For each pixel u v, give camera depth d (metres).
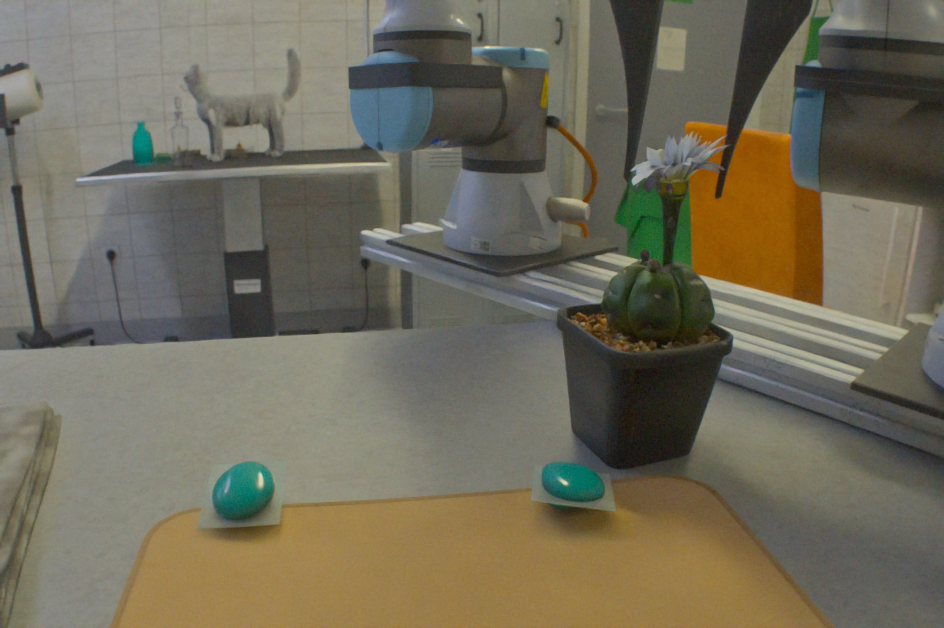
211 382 0.475
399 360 0.519
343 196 3.022
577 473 0.323
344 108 2.897
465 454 0.387
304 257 3.078
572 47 2.984
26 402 0.433
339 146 2.947
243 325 2.664
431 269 0.727
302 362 0.513
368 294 3.190
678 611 0.257
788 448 0.386
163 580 0.271
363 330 3.201
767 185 1.546
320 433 0.408
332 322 3.196
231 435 0.403
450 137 0.605
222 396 0.454
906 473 0.352
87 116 2.692
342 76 2.850
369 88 0.578
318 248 3.077
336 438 0.403
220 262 3.013
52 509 0.318
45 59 2.575
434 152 2.578
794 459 0.374
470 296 2.797
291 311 3.146
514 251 0.683
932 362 0.392
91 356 0.516
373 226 3.091
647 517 0.321
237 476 0.317
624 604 0.263
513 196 0.677
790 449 0.385
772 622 0.247
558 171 2.693
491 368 0.505
